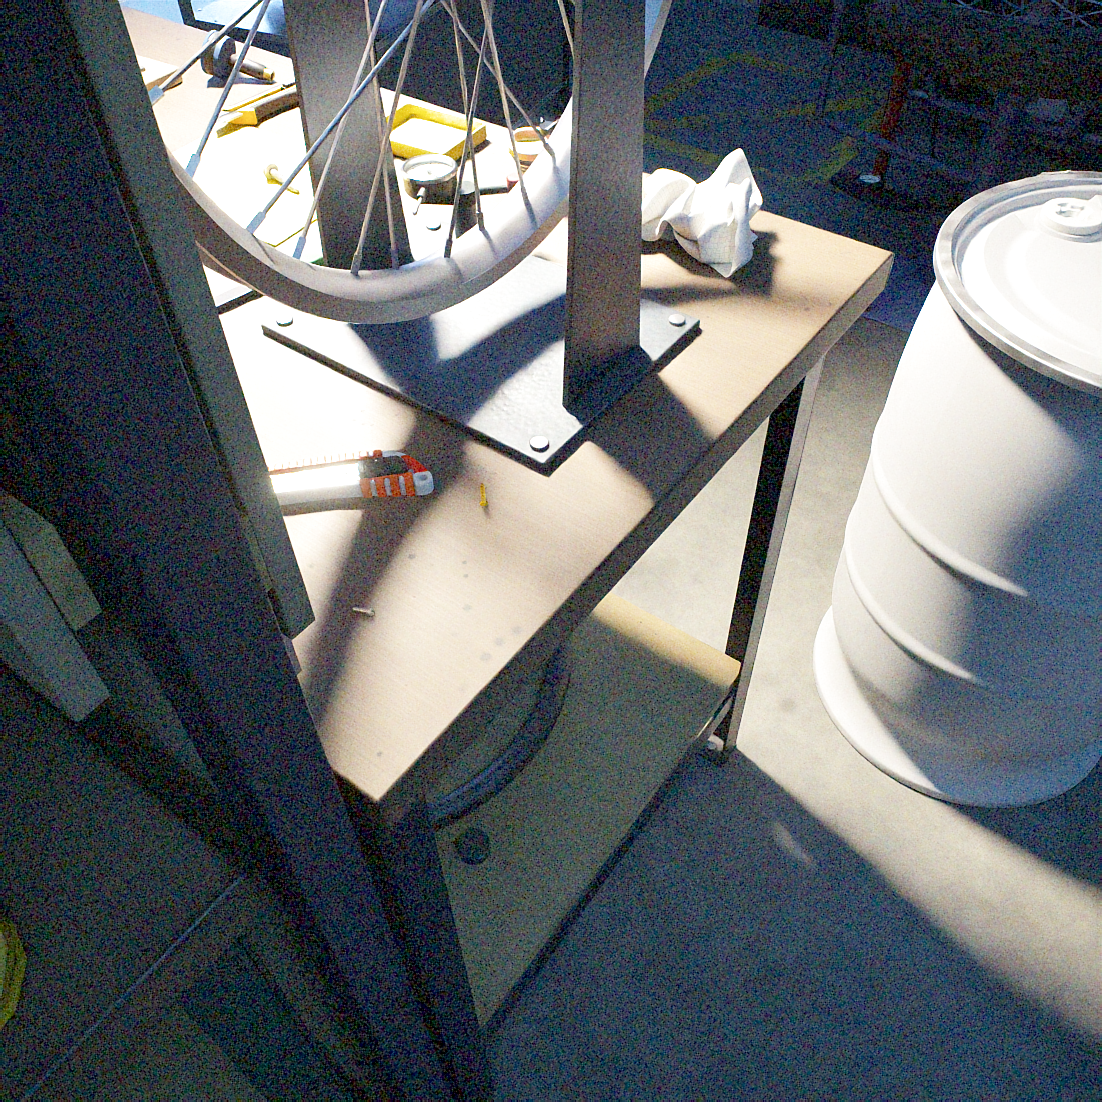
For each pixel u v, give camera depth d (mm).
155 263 305
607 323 727
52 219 239
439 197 848
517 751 1226
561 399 743
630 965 1292
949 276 1038
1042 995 1257
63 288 250
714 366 781
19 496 366
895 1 1770
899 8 1759
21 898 441
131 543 305
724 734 1504
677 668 1348
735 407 745
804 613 1689
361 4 725
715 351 794
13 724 504
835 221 2583
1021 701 1231
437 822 1170
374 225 838
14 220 232
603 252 677
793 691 1580
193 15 2156
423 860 689
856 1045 1221
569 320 683
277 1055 632
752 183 909
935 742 1388
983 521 1087
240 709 388
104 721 575
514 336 799
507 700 608
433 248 895
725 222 860
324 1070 710
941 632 1226
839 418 2039
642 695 1318
